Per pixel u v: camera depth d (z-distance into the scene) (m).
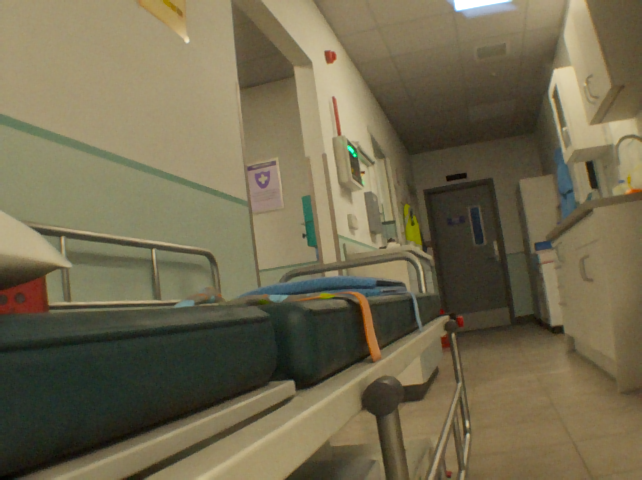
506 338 5.919
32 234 0.219
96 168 1.186
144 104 1.420
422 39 4.430
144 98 1.423
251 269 1.952
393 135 6.617
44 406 0.179
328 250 3.193
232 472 0.238
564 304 3.727
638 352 2.278
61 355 0.195
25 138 0.969
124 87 1.333
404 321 0.910
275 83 4.907
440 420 2.505
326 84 3.579
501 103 6.267
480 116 6.689
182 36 1.681
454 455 1.891
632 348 2.288
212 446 0.271
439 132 7.195
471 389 3.184
